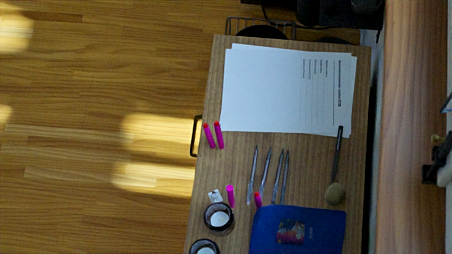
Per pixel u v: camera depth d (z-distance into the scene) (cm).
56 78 218.2
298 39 224.8
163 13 226.9
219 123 142.8
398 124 115.6
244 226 148.2
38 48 221.5
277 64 161.1
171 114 215.0
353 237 148.0
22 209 203.8
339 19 158.7
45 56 220.7
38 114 214.0
